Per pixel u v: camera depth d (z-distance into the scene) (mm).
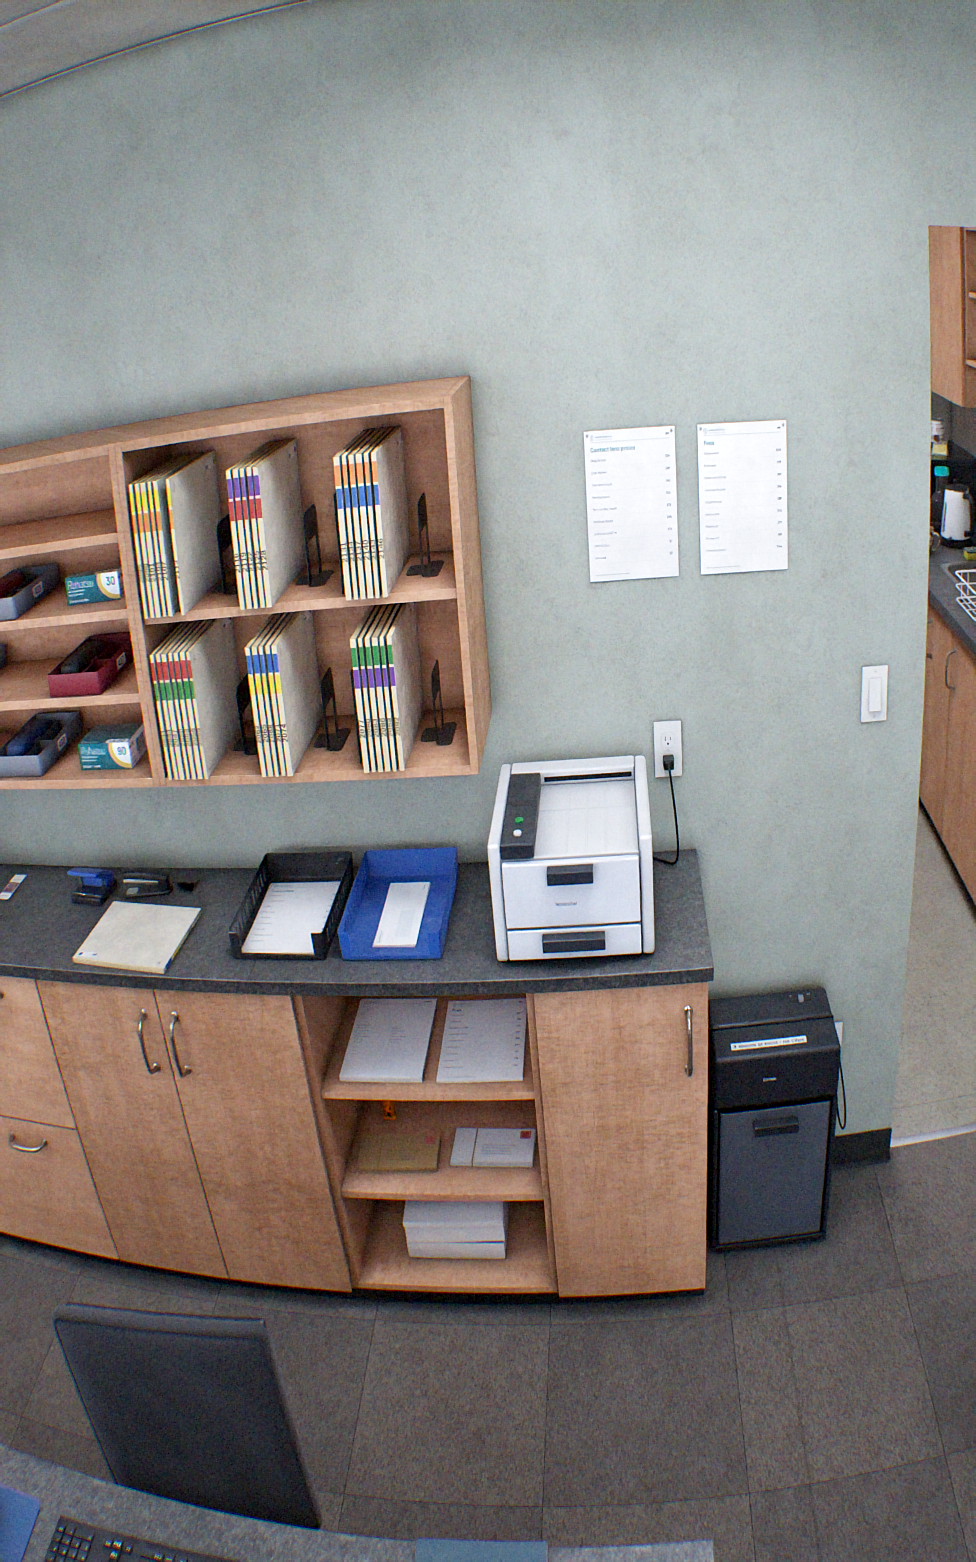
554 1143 2307
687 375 2305
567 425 2337
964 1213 2614
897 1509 1868
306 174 2192
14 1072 2318
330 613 2430
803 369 2297
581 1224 2373
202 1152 2349
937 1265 2474
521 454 2354
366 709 2175
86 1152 2374
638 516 2383
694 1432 2144
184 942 2322
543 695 2497
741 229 2221
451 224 2224
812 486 2364
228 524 2264
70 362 2292
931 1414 2073
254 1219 2401
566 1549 1222
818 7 2087
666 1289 2432
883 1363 2235
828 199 2199
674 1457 2088
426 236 2231
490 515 2389
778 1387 2228
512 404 2326
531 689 2493
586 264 2246
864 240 2220
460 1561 1189
